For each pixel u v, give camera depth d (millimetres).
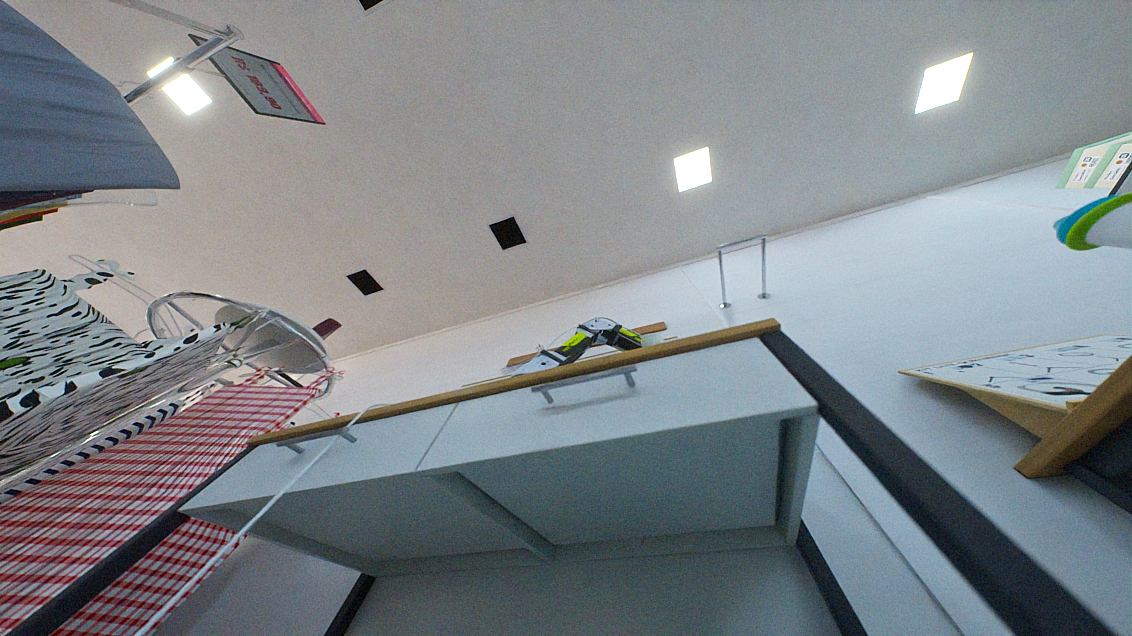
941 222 1380
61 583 502
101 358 783
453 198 1792
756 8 1281
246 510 524
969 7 1269
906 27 1310
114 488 645
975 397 629
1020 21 1292
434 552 659
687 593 534
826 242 1578
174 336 920
